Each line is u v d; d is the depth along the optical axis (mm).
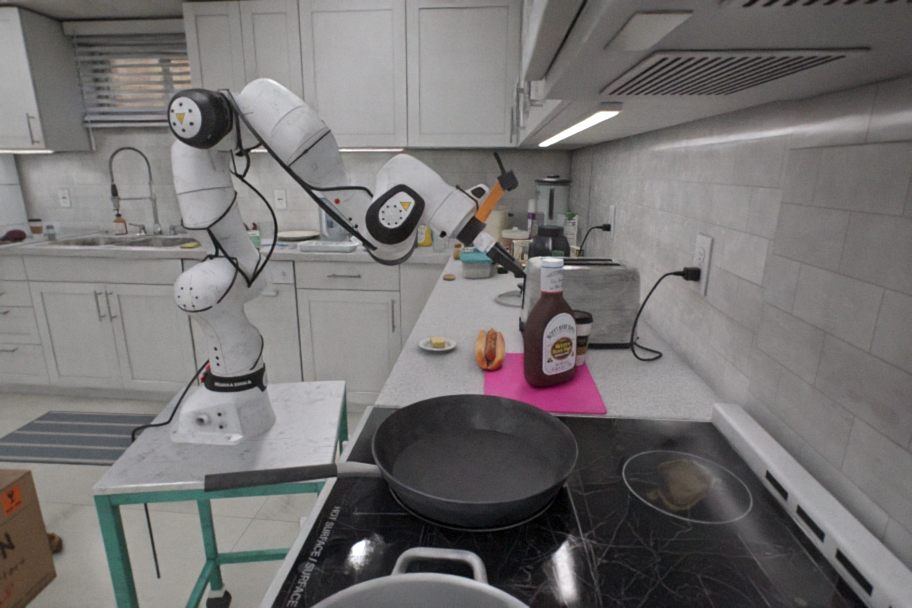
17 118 2721
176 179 964
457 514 548
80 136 2973
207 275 945
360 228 993
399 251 928
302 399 1261
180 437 1059
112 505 920
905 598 438
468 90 2465
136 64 2871
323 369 2630
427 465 682
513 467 678
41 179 3130
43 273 2638
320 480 953
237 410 1054
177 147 952
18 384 2919
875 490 532
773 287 741
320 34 2463
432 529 567
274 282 2523
